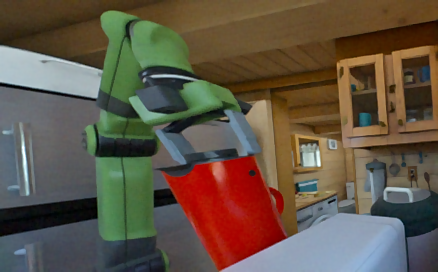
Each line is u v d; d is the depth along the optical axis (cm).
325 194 173.6
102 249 28.6
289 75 101.4
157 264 33.6
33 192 43.3
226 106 27.2
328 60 89.9
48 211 46.8
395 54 68.1
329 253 17.6
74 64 53.5
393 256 21.7
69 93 54.0
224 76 98.3
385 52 70.8
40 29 60.0
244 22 50.5
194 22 51.4
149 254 33.4
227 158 23.6
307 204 141.6
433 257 38.5
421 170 100.0
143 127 29.4
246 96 109.4
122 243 29.8
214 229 22.9
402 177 101.7
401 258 24.2
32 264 42.6
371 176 90.8
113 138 27.8
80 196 51.1
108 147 27.6
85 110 52.8
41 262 43.6
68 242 49.0
